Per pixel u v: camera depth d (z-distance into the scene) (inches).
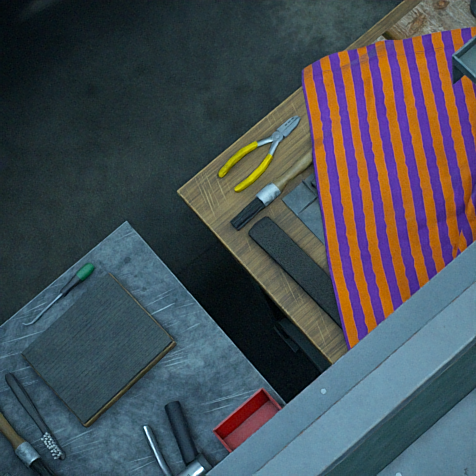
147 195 127.04
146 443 82.82
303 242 87.14
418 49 90.20
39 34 134.76
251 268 87.13
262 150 89.74
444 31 90.32
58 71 133.01
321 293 85.12
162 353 83.81
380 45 90.17
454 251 85.05
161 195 126.81
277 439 68.85
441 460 67.17
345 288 85.01
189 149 127.91
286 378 119.05
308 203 87.60
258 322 121.16
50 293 87.13
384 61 89.46
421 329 58.28
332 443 57.27
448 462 67.08
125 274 86.72
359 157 87.80
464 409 67.81
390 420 58.77
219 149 127.40
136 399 83.85
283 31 130.43
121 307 84.84
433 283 70.23
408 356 57.98
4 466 83.80
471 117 87.98
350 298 84.63
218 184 89.45
